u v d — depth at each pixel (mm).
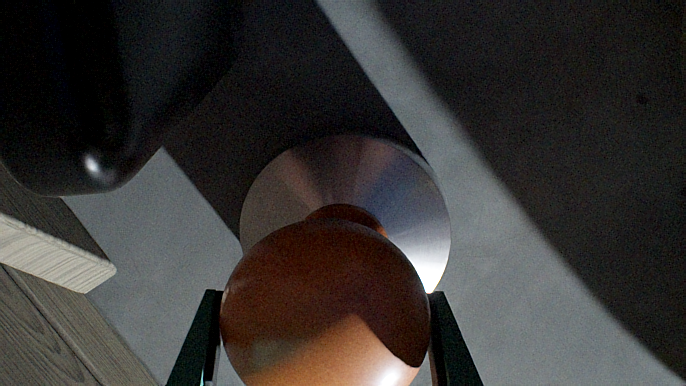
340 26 277
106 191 170
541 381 306
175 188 296
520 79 277
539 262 294
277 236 226
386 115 284
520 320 300
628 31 271
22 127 156
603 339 300
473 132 283
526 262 294
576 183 285
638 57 273
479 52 276
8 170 162
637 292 294
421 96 281
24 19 150
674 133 278
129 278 307
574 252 292
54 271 294
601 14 270
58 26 151
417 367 230
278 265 221
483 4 272
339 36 278
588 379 304
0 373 414
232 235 299
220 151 291
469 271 296
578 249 291
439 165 287
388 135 284
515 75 277
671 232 287
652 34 270
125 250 304
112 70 160
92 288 308
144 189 297
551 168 284
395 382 226
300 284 218
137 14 174
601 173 284
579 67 275
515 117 281
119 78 163
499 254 294
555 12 271
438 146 285
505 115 281
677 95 275
